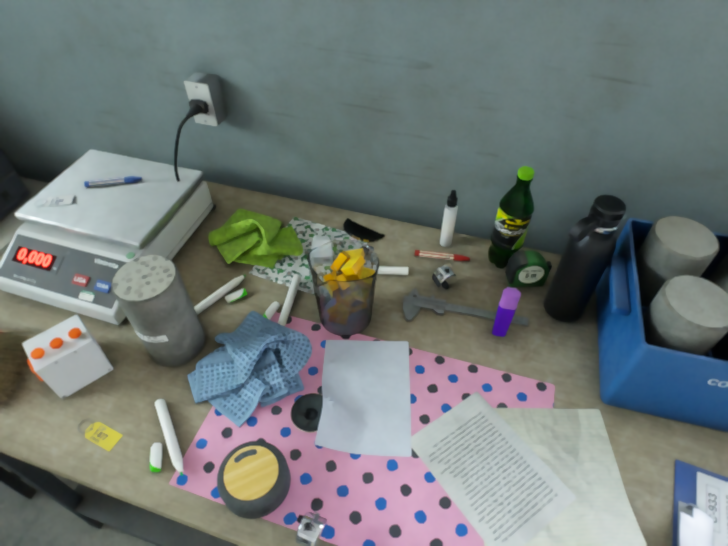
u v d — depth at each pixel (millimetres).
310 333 897
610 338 812
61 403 805
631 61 754
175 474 726
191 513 690
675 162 845
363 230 1075
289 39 905
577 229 728
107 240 915
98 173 1038
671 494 702
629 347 718
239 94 1028
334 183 1125
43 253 934
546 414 787
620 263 805
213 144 1153
